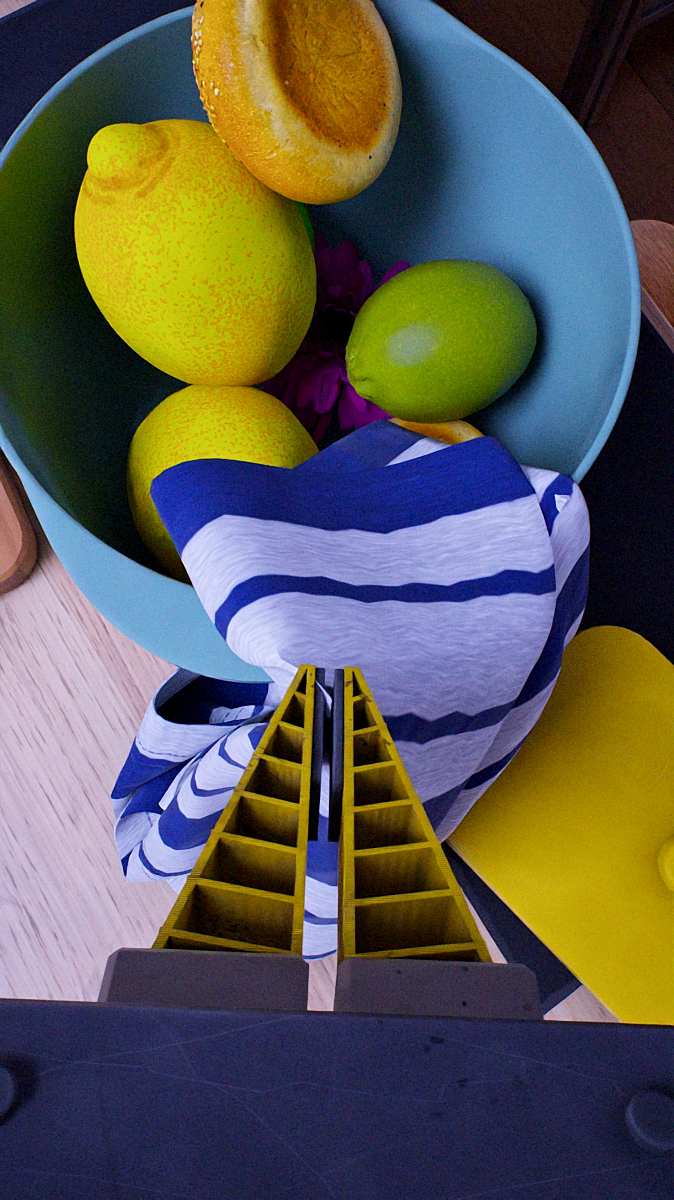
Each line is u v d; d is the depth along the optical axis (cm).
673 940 32.9
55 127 29.3
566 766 34.0
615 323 29.1
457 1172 9.0
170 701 37.8
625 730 34.3
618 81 132.3
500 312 32.0
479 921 37.6
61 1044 9.8
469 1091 9.7
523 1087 9.8
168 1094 9.5
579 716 34.4
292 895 15.0
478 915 37.6
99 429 36.8
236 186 27.8
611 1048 10.2
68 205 32.0
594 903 33.1
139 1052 9.8
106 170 27.3
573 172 29.8
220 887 13.8
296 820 15.3
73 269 33.8
